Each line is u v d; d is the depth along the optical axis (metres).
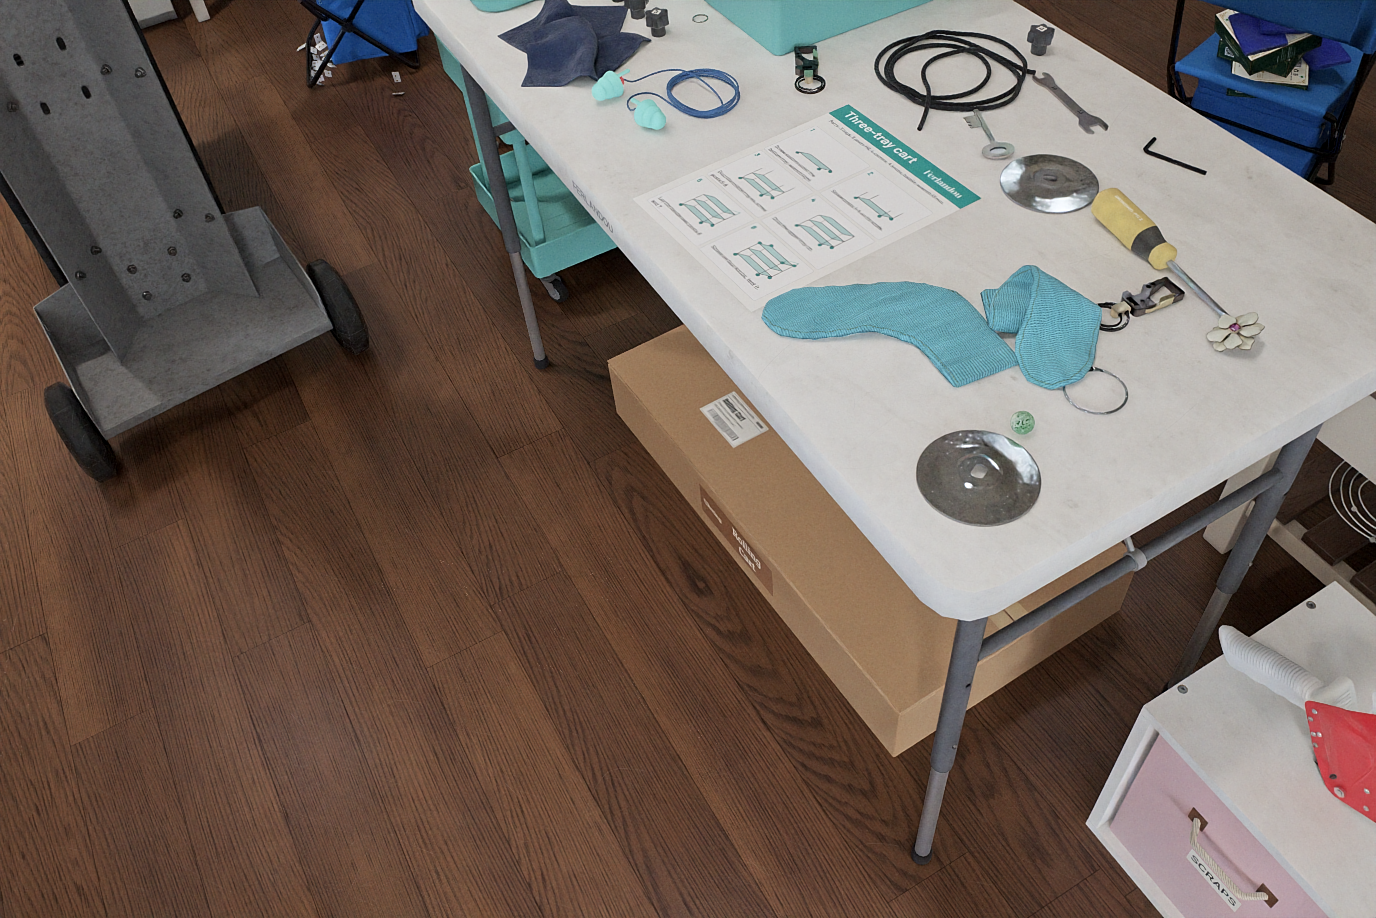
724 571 1.744
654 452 1.881
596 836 1.482
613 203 1.158
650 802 1.508
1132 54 2.616
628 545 1.790
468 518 1.849
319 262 2.023
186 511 1.902
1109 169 1.138
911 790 1.493
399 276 2.269
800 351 0.997
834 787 1.503
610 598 1.727
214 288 2.077
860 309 1.014
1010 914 1.378
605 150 1.221
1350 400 0.952
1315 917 1.102
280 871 1.479
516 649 1.679
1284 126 2.041
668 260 1.092
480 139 1.694
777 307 1.026
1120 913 1.368
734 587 1.724
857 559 1.585
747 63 1.316
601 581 1.749
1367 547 1.685
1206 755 1.161
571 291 2.200
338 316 1.998
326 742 1.600
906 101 1.242
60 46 1.811
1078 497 0.871
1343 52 1.947
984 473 0.893
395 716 1.620
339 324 2.010
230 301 2.061
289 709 1.639
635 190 1.169
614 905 1.421
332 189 2.486
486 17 1.436
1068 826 1.444
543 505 1.856
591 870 1.453
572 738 1.578
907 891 1.406
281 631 1.729
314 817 1.526
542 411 1.995
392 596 1.758
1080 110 1.203
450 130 2.604
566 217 2.219
